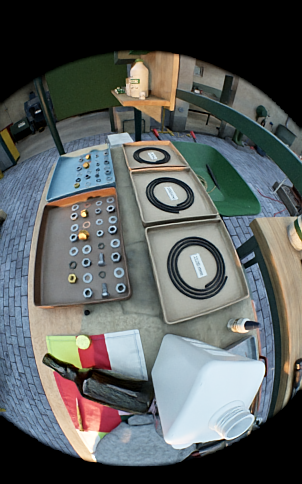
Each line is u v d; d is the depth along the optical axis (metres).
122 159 0.421
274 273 0.312
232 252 0.284
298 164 0.080
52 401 0.174
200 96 0.189
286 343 0.228
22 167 1.978
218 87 2.199
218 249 0.295
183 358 0.114
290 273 0.291
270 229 0.347
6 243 1.317
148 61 0.216
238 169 1.781
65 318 0.250
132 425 0.146
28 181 1.734
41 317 0.248
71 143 2.124
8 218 1.465
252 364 0.071
